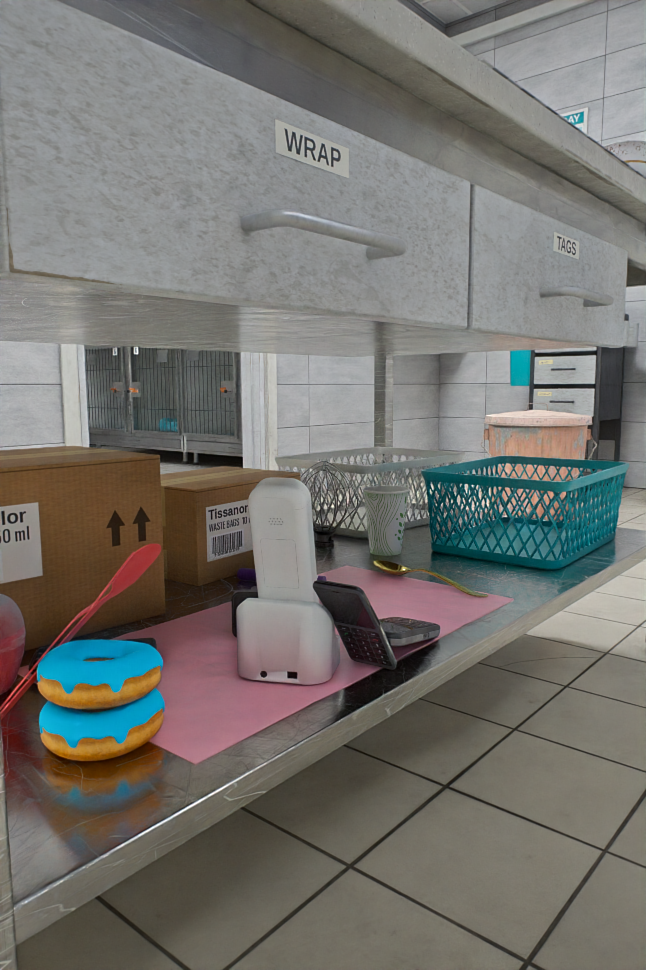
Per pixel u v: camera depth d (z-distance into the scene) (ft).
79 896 1.382
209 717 2.003
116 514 2.734
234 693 2.159
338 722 1.983
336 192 1.641
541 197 2.660
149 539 2.849
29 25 1.073
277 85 1.588
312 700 2.102
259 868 2.555
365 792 3.031
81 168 1.157
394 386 12.984
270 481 2.165
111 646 1.971
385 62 1.801
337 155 1.631
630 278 4.412
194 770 1.731
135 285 1.254
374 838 2.721
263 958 2.152
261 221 1.391
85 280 1.180
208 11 1.428
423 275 1.945
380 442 5.738
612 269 3.053
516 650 4.650
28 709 2.065
